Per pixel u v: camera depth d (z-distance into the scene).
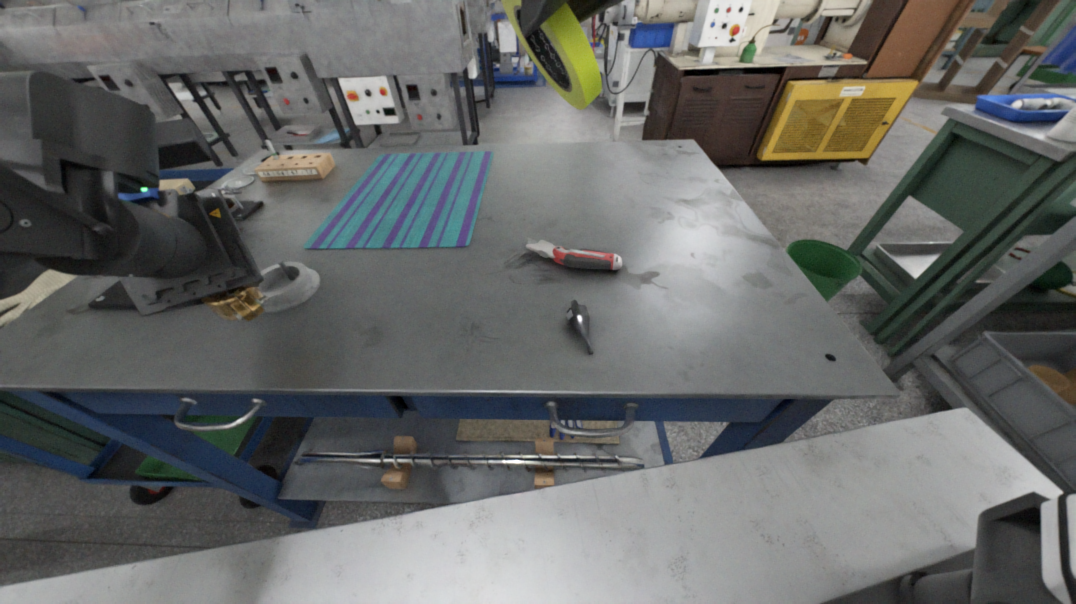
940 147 1.204
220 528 1.040
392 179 0.784
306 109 2.408
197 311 0.501
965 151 1.158
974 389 1.078
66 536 1.038
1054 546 0.185
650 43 2.426
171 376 0.420
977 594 0.206
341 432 1.032
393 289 0.519
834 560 0.305
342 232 0.634
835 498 0.339
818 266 1.579
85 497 1.116
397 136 2.894
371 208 0.693
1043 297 1.315
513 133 3.332
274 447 1.213
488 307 0.484
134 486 1.023
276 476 1.118
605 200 0.684
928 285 1.252
